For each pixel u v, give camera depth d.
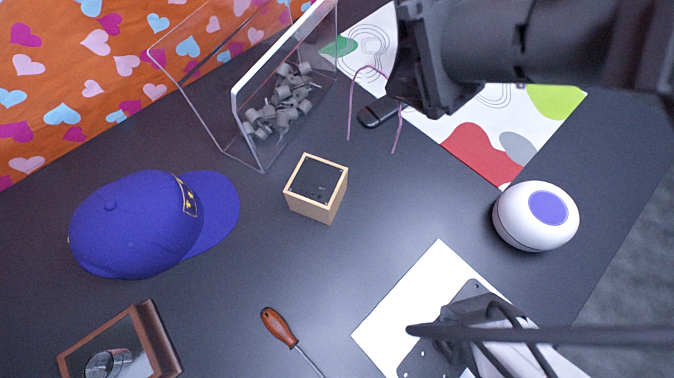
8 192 0.594
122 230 0.440
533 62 0.162
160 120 0.674
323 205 0.482
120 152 0.635
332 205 0.495
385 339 0.458
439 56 0.206
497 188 0.586
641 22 0.104
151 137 0.653
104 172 0.613
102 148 0.641
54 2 0.470
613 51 0.115
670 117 0.108
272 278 0.512
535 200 0.482
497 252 0.528
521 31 0.169
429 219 0.558
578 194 0.579
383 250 0.532
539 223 0.463
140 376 0.409
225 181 0.595
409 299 0.484
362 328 0.465
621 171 0.601
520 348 0.277
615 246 0.531
